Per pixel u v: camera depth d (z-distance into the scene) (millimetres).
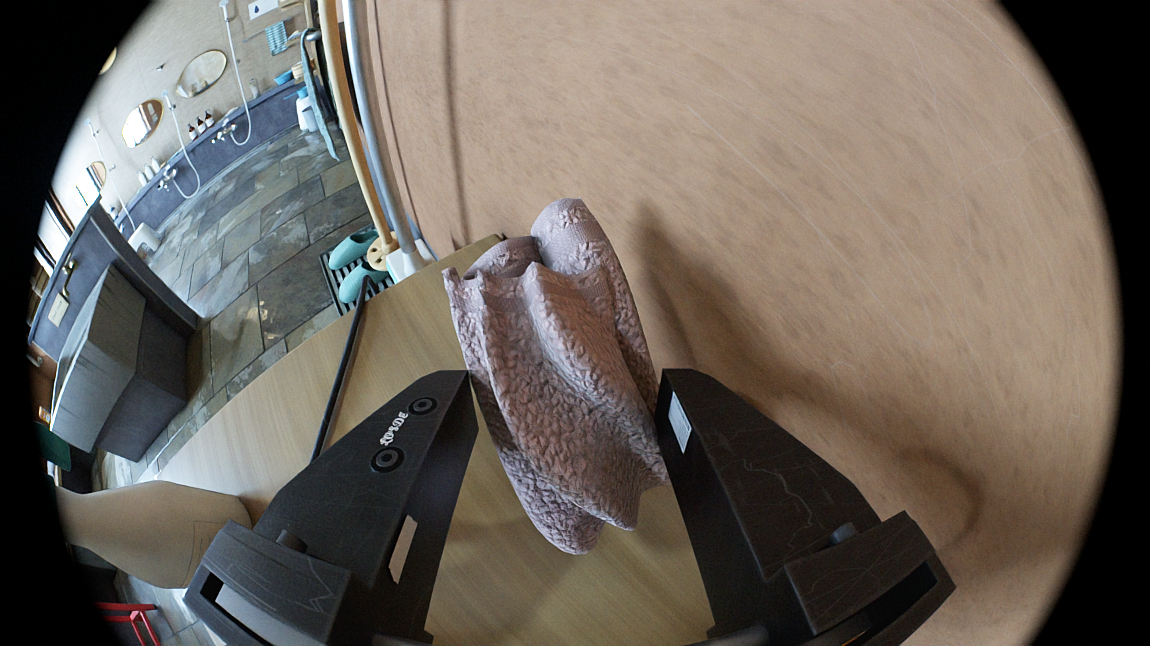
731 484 55
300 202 1242
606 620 134
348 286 944
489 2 99
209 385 725
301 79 1182
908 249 51
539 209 191
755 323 112
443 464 71
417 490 56
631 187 124
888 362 70
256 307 929
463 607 128
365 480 53
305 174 1368
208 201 1193
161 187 787
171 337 638
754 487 53
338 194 1293
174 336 664
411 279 219
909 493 71
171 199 1005
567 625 131
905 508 74
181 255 944
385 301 207
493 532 152
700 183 98
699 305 132
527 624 128
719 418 75
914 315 56
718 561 51
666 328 159
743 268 104
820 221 71
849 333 79
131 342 332
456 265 230
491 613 129
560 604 137
